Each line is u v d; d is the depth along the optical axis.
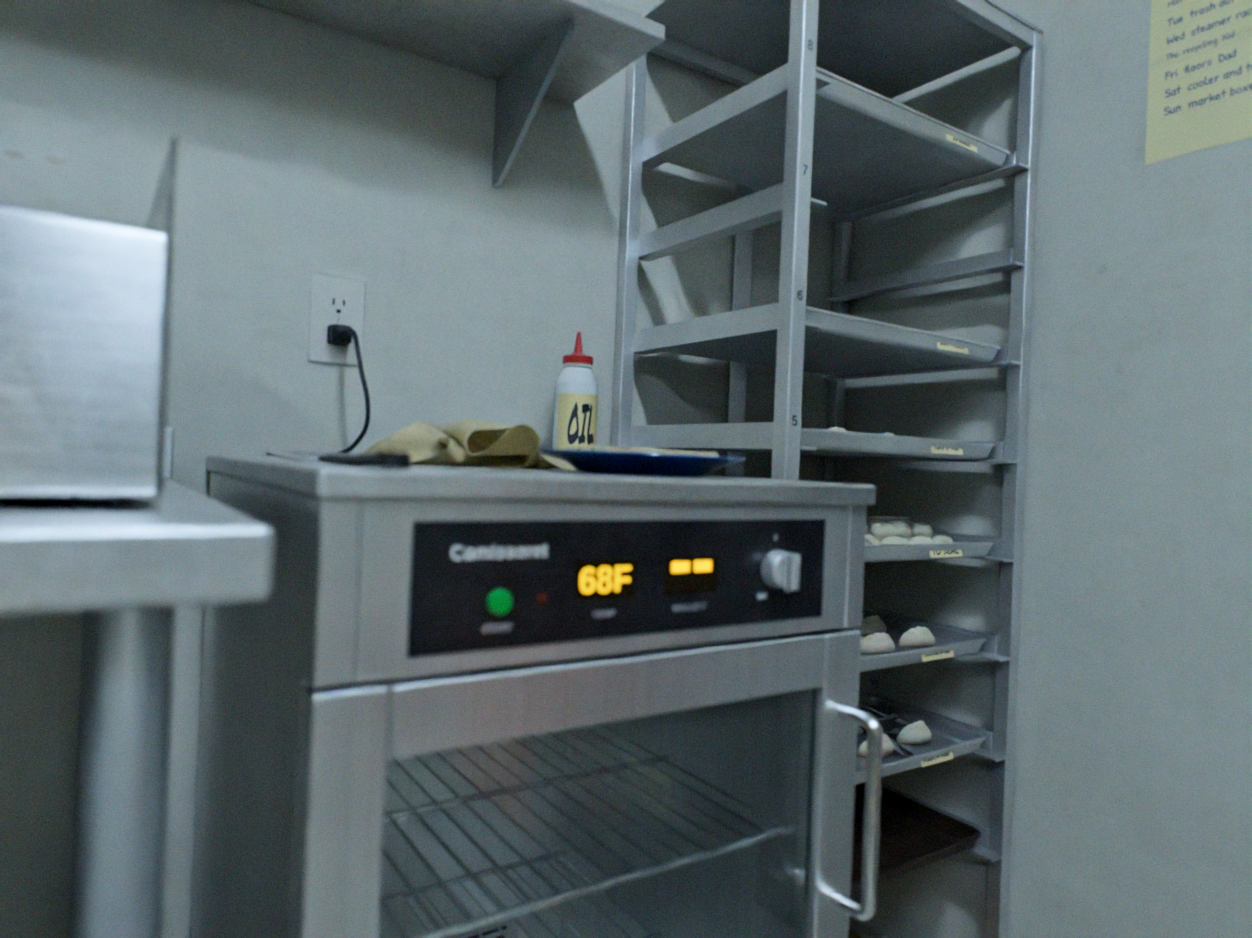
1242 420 1.025
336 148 1.039
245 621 0.719
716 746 0.929
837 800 0.779
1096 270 1.181
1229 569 1.030
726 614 0.694
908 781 1.412
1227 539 1.033
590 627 0.618
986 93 1.338
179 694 0.951
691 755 0.966
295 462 0.649
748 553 0.707
